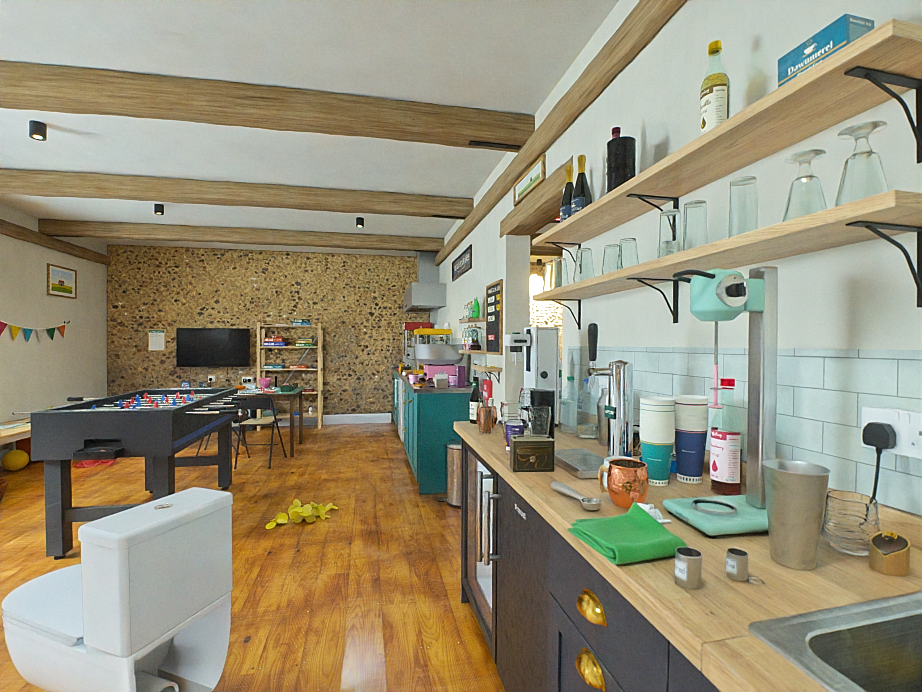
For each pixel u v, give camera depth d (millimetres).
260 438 6028
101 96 2296
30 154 3353
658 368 1598
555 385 2036
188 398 3500
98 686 1190
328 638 1931
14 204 4571
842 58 763
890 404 874
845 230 841
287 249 6883
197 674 1436
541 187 2670
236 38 2091
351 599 2235
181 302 6694
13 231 4632
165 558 1243
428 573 2498
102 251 6375
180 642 1506
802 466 803
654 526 869
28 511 3316
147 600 1192
